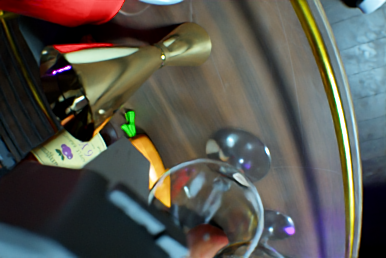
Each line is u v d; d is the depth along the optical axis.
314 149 0.154
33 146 1.183
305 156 0.162
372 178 0.812
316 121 0.142
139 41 0.190
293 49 0.125
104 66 0.078
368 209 0.899
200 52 0.152
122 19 0.184
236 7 0.129
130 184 0.075
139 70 0.101
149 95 0.223
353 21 0.558
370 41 0.555
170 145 0.250
